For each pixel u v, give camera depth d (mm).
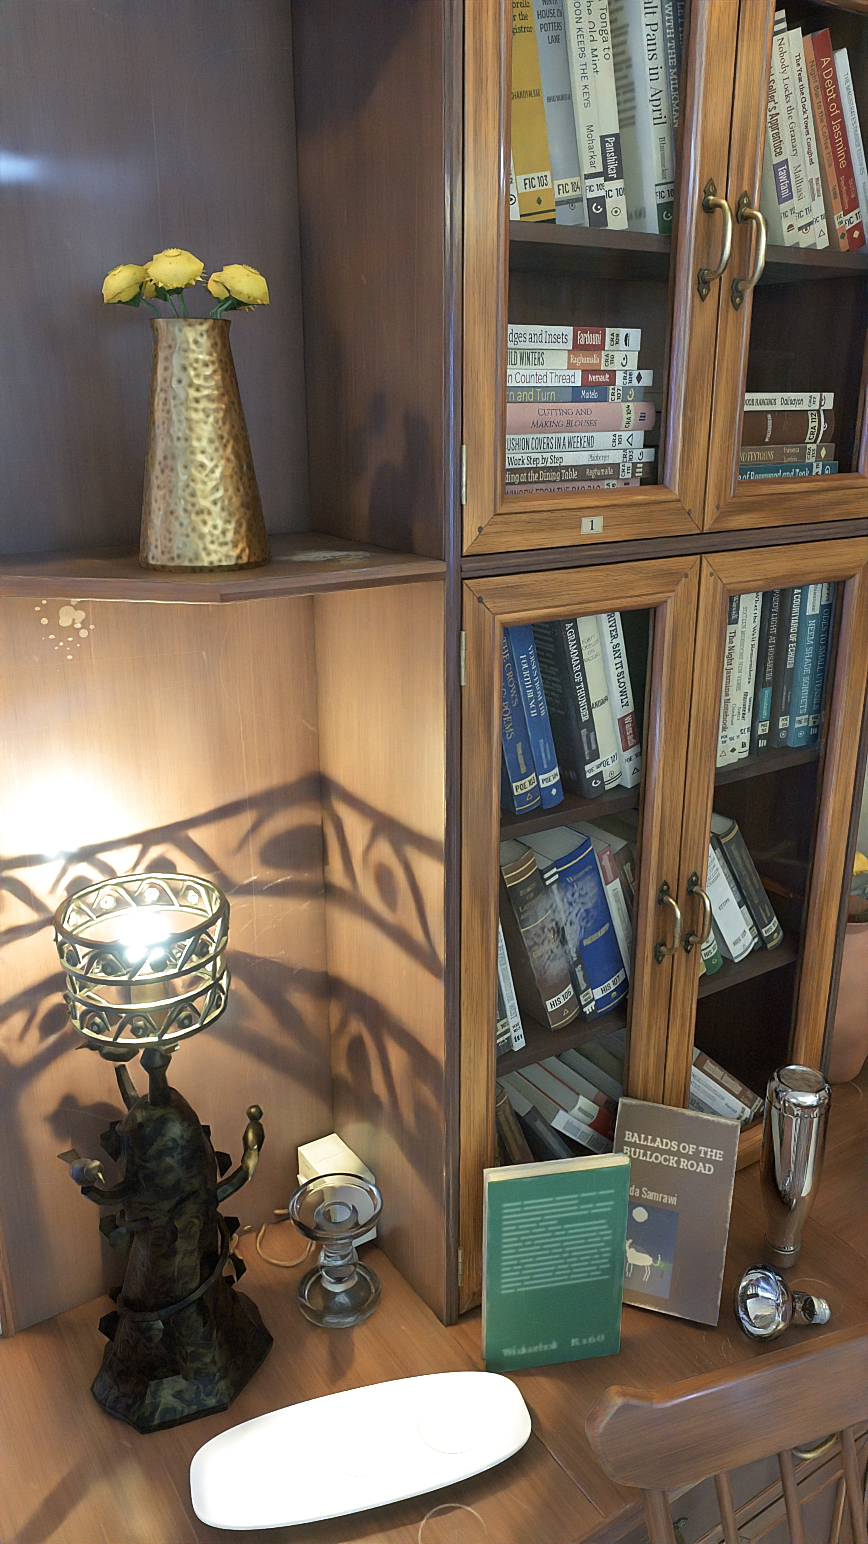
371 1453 1098
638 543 1108
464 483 973
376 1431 1115
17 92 938
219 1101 1318
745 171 1059
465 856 1092
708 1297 1250
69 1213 1247
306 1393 1173
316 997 1356
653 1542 938
